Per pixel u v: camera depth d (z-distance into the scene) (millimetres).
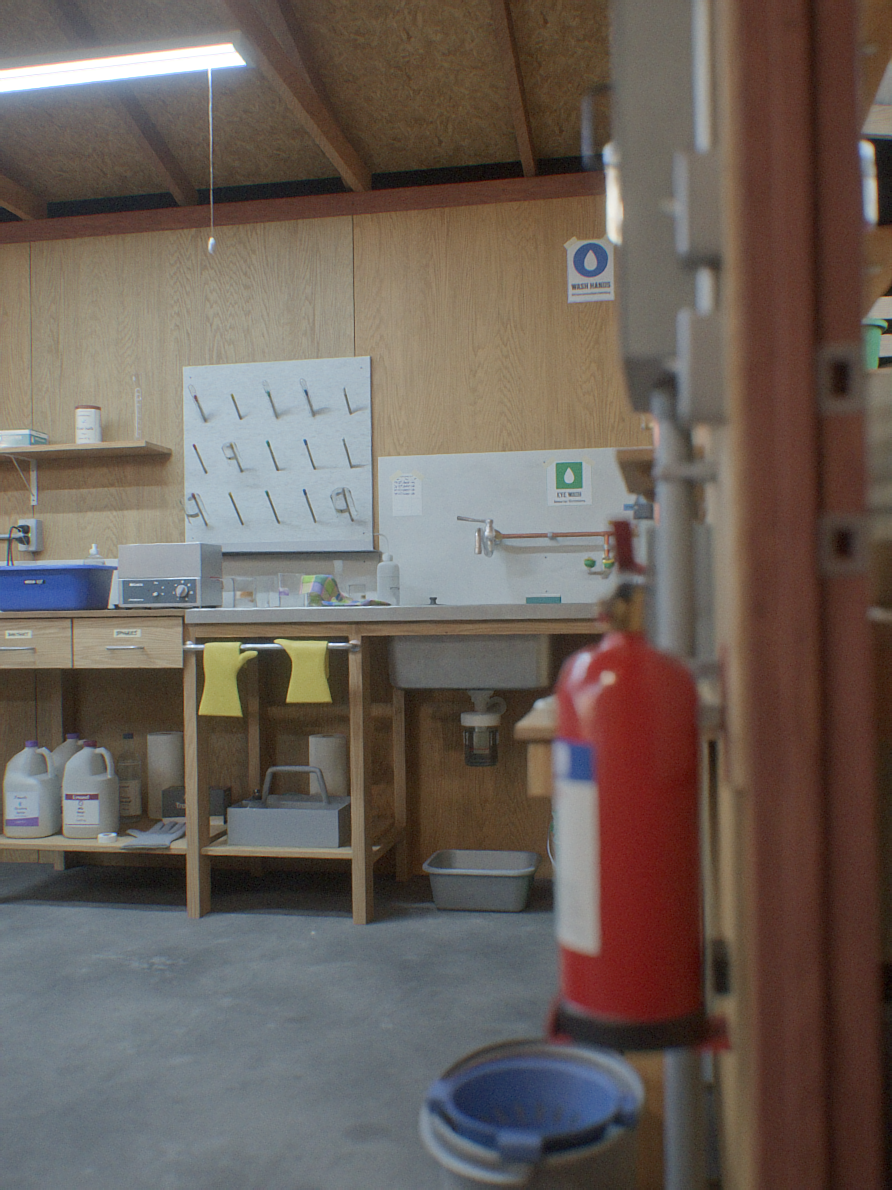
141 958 2966
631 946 1088
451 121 3697
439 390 3827
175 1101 2102
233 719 3965
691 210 1053
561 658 3481
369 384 3856
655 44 1155
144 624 3353
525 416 3773
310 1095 2120
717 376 1049
